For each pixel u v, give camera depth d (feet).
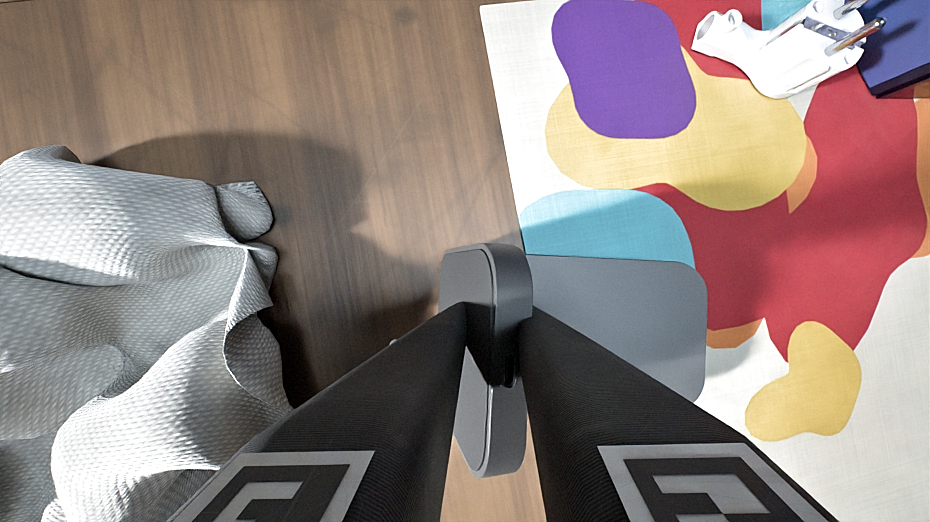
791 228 0.578
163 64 0.484
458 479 0.519
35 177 0.334
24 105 0.464
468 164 0.529
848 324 0.587
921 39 0.516
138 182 0.365
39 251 0.344
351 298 0.506
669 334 0.479
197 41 0.489
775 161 0.577
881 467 0.589
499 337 0.272
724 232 0.564
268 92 0.499
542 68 0.535
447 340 0.236
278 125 0.499
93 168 0.354
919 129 0.609
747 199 0.570
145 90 0.481
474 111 0.531
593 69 0.544
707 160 0.563
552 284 0.486
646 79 0.554
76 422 0.358
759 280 0.570
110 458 0.329
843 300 0.587
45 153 0.366
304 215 0.501
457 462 0.519
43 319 0.341
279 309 0.495
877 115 0.600
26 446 0.450
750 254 0.569
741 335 0.565
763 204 0.573
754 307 0.568
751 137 0.573
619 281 0.483
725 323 0.562
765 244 0.572
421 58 0.524
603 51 0.547
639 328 0.480
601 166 0.543
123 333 0.438
